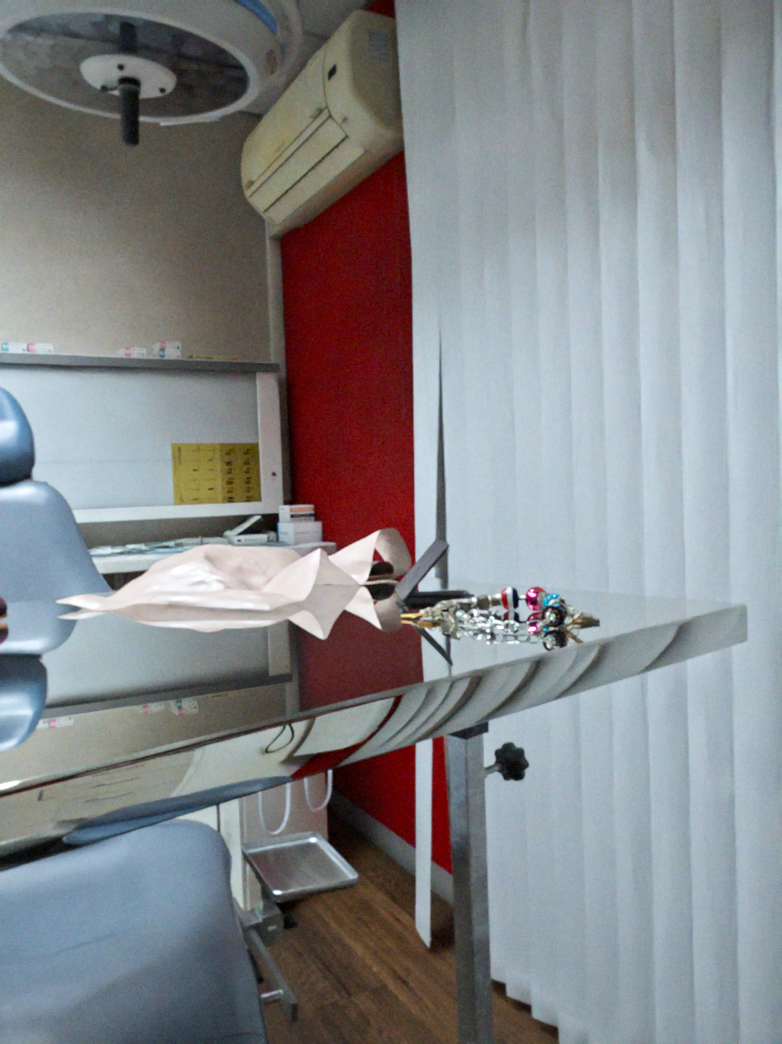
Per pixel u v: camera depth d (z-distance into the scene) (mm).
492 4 1656
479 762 973
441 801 2243
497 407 1702
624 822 1437
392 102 2113
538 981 1684
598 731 1494
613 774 1482
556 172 1519
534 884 1674
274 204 2687
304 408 2936
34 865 1223
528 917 1729
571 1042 1606
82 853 1253
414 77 1908
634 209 1366
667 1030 1378
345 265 2585
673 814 1347
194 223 2926
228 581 930
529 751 1664
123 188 2812
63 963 933
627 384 1389
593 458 1470
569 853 1582
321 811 2324
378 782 2574
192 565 961
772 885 1195
